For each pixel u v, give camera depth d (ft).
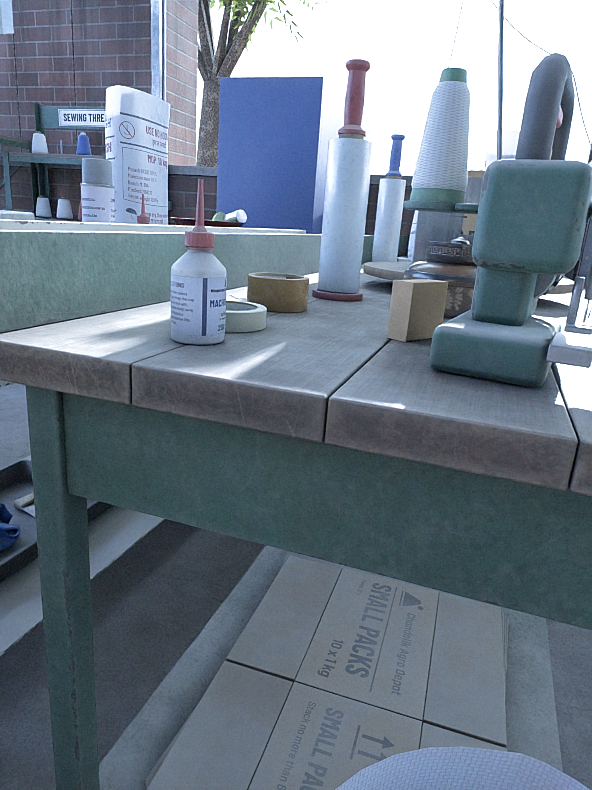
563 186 1.442
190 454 1.761
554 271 1.510
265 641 3.464
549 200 1.464
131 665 4.168
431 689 3.193
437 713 3.037
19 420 8.672
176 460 1.785
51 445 1.913
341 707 3.030
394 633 3.613
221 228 4.882
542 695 3.326
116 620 4.612
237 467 1.715
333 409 1.425
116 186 5.794
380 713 3.010
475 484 1.480
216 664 3.378
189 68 11.898
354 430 1.420
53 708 2.277
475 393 1.550
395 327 2.207
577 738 3.830
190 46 11.803
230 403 1.521
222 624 3.713
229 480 1.737
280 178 7.156
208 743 2.767
